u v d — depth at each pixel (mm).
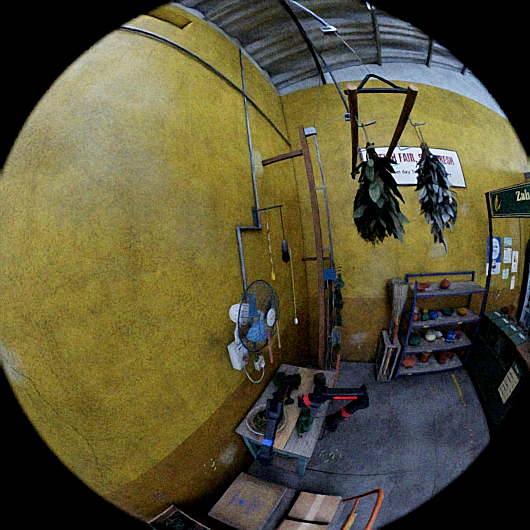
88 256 307
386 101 1194
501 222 682
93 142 242
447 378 1089
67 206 226
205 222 744
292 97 1772
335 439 1048
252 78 1102
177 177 586
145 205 475
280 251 1527
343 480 544
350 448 885
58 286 214
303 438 678
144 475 194
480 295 1078
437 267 1451
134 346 417
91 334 292
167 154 524
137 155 409
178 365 563
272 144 1472
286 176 1783
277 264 1459
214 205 795
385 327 1904
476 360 797
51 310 184
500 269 800
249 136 1054
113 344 352
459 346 1072
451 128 799
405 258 1659
